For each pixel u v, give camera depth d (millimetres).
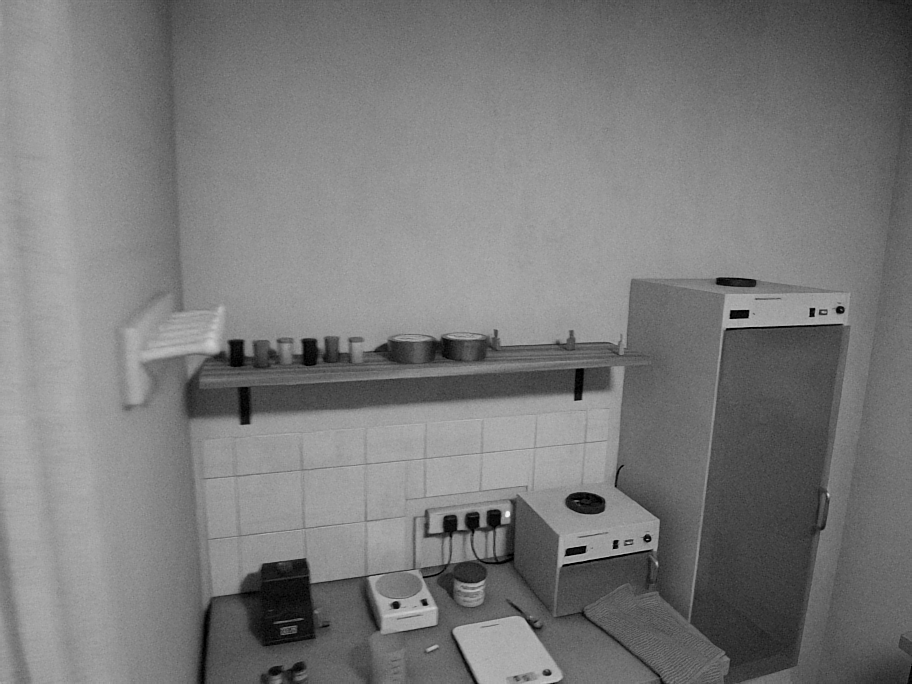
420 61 1417
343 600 1501
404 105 1424
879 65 1829
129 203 768
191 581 1267
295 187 1385
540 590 1519
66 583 527
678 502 1530
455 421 1605
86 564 530
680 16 1596
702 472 1443
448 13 1416
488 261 1557
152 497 854
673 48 1606
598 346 1630
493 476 1668
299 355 1442
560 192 1583
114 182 682
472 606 1486
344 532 1567
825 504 1518
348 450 1530
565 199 1591
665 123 1639
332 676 1242
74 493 517
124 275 724
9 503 491
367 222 1448
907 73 1865
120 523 646
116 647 607
